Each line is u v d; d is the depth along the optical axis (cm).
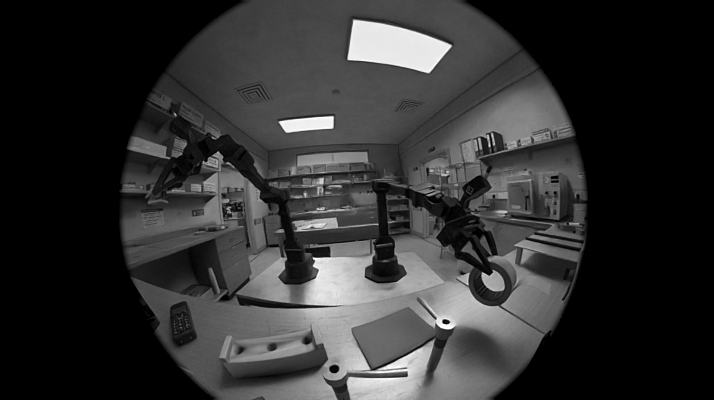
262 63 114.0
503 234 106.7
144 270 55.6
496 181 158.5
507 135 125.5
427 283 53.7
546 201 65.6
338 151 457.2
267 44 89.8
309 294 53.5
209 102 140.7
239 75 118.7
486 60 95.6
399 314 28.1
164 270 81.0
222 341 17.2
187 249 122.9
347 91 201.8
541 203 70.7
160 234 83.2
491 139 138.3
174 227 106.1
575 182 49.8
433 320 24.6
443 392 9.4
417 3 53.3
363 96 217.7
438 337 13.2
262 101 186.7
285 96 191.0
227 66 96.8
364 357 18.5
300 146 429.8
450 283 36.5
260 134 301.2
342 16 73.7
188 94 99.8
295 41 96.2
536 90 64.1
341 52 122.0
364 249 339.9
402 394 10.8
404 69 149.6
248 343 15.5
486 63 100.3
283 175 407.8
